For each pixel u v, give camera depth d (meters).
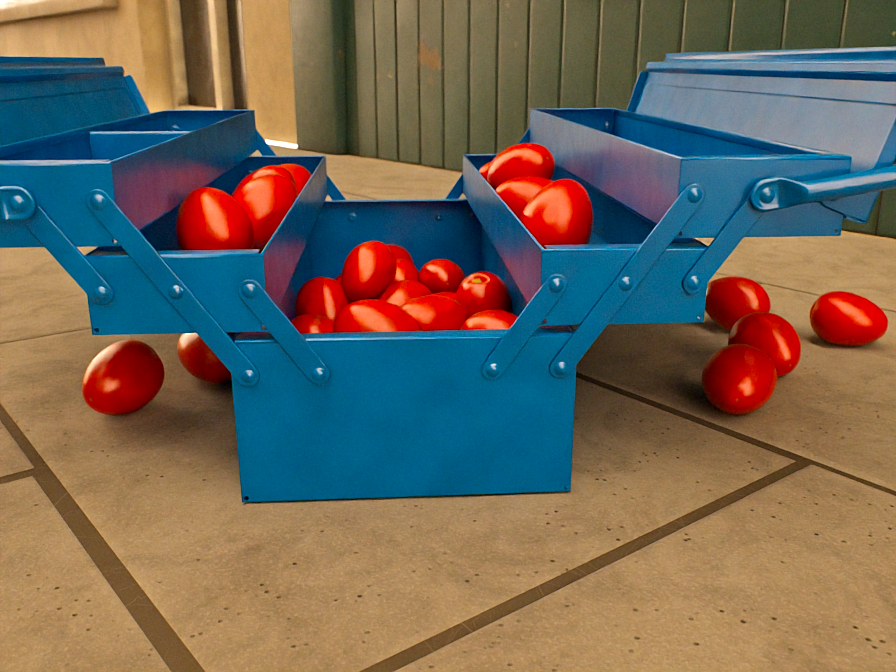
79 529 0.496
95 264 0.470
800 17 1.339
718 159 0.477
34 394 0.691
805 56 0.645
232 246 0.591
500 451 0.522
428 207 0.998
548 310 0.494
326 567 0.457
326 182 0.969
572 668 0.378
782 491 0.534
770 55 0.704
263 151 0.966
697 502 0.525
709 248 0.490
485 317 0.608
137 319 0.481
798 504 0.519
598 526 0.498
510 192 0.701
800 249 1.226
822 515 0.506
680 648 0.391
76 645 0.396
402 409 0.509
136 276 0.473
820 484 0.543
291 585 0.441
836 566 0.455
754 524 0.496
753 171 0.480
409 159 2.226
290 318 0.783
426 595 0.433
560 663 0.382
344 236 1.001
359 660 0.386
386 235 1.004
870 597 0.429
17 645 0.396
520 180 0.704
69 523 0.502
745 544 0.476
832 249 1.226
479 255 1.020
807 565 0.456
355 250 0.822
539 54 1.793
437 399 0.509
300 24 2.459
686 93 0.833
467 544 0.479
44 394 0.691
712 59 0.827
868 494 0.531
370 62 2.282
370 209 0.994
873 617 0.413
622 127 0.947
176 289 0.473
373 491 0.524
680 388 0.703
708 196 0.483
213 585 0.441
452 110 2.051
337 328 0.624
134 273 0.473
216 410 0.660
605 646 0.393
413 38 2.118
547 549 0.474
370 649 0.394
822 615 0.415
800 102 0.605
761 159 0.479
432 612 0.420
